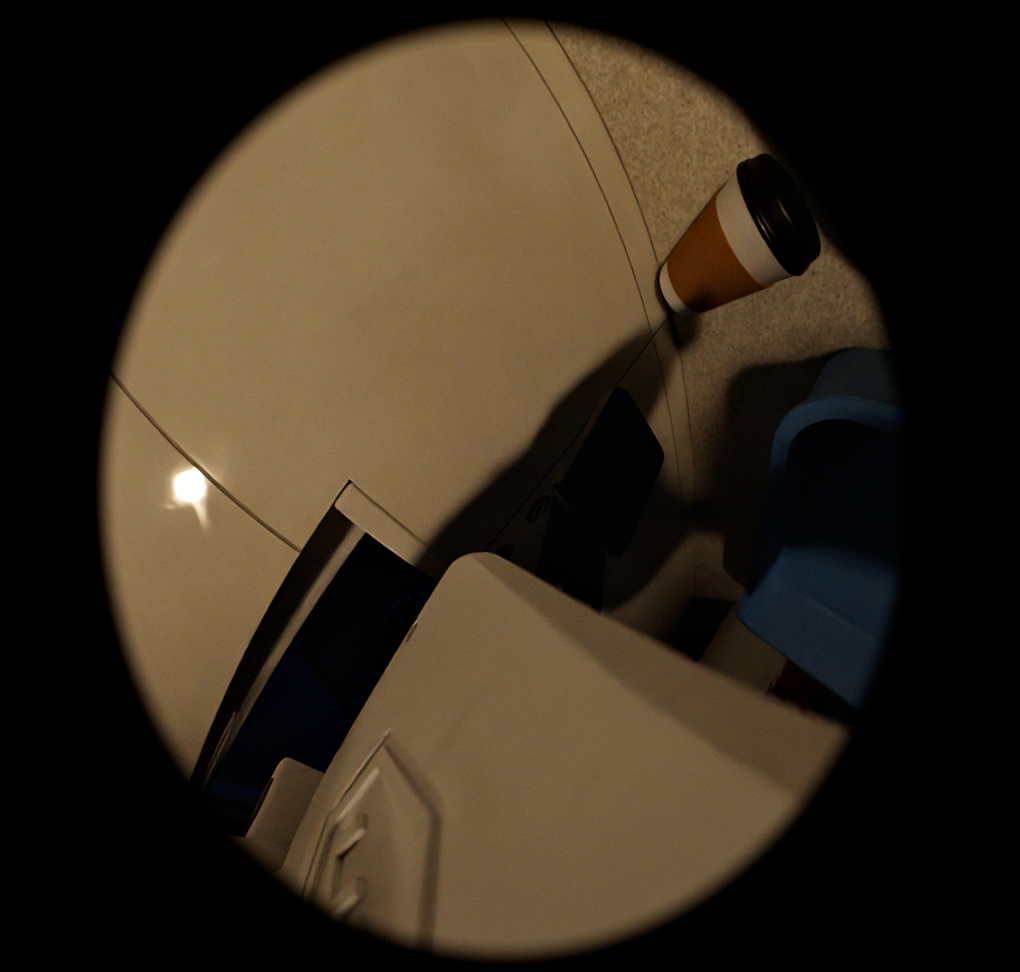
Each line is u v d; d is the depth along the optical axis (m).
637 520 0.075
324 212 0.073
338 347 0.099
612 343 0.176
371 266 0.093
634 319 0.180
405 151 0.077
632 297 0.171
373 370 0.110
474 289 0.120
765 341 0.137
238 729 0.181
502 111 0.084
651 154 0.104
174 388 0.061
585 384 0.176
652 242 0.160
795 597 0.242
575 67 0.079
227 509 0.090
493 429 0.153
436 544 0.158
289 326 0.084
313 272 0.081
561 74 0.081
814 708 0.325
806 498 0.172
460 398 0.137
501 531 0.181
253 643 0.176
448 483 0.150
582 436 0.073
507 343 0.139
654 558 0.343
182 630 0.083
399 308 0.106
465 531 0.166
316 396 0.101
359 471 0.122
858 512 0.119
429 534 0.154
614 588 0.303
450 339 0.123
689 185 0.104
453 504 0.156
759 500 0.241
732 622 0.402
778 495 0.132
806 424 0.089
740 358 0.166
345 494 0.122
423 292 0.109
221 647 0.100
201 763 0.153
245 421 0.086
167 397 0.060
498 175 0.100
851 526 0.131
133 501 0.057
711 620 0.623
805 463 0.150
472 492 0.159
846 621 0.168
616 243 0.148
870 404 0.051
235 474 0.089
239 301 0.068
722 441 0.245
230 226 0.053
